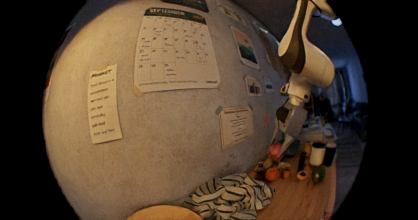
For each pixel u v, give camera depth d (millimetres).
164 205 212
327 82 106
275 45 1026
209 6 406
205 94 338
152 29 244
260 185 270
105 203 112
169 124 271
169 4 273
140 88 233
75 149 98
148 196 207
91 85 148
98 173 136
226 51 416
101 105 170
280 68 881
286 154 424
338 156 537
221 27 425
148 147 235
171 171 259
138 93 229
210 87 349
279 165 367
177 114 285
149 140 239
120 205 145
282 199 189
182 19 306
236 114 407
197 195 270
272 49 843
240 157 408
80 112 126
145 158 226
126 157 198
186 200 264
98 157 149
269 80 633
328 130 611
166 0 261
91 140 144
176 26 292
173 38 286
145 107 240
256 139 480
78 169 87
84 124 133
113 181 160
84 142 127
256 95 501
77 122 116
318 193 100
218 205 228
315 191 120
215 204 234
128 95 216
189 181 283
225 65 401
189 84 308
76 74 104
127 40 203
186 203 259
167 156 259
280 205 168
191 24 327
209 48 362
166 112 269
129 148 207
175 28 290
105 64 171
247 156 435
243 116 430
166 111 269
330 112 1295
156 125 252
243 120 428
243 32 545
